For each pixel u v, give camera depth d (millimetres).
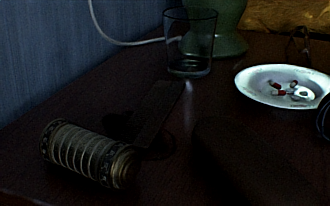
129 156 377
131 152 379
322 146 458
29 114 522
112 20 796
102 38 775
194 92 580
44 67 637
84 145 388
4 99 570
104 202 376
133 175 383
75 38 697
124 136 472
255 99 516
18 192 386
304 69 606
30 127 493
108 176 367
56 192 387
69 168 401
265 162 359
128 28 860
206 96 569
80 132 402
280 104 508
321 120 461
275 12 870
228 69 653
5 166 423
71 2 669
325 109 451
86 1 706
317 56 708
